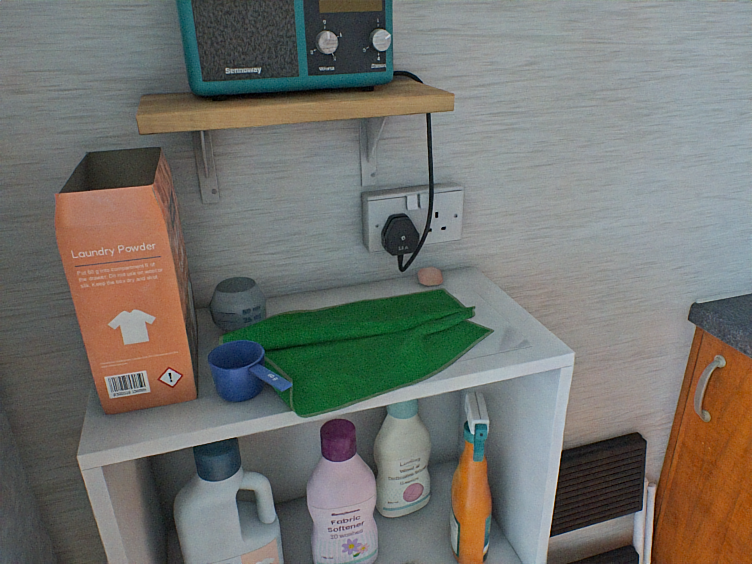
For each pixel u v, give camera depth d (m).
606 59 0.876
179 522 0.775
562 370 0.718
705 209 1.055
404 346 0.711
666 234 1.051
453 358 0.702
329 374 0.675
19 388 0.810
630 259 1.050
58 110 0.690
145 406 0.628
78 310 0.567
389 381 0.664
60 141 0.703
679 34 0.896
